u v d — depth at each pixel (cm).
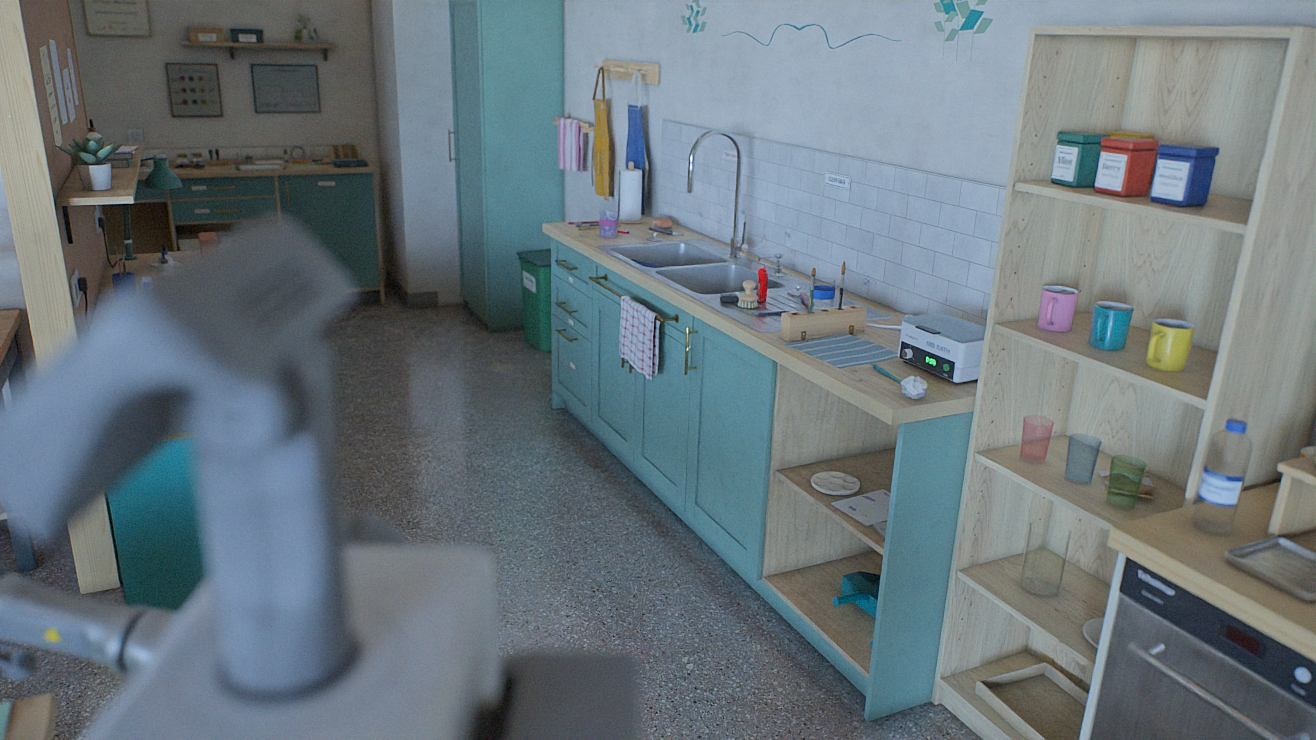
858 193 326.5
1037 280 235.1
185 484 259.3
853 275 334.2
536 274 542.5
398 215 631.2
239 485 50.7
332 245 616.1
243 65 611.8
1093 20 237.1
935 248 295.8
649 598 315.5
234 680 53.5
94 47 575.1
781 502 301.1
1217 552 168.9
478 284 595.8
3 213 331.6
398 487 386.5
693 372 331.0
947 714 265.0
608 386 405.3
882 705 261.7
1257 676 158.3
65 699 260.6
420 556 68.2
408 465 406.2
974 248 281.0
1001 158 268.8
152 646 100.5
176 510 260.4
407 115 596.7
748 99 383.6
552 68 555.9
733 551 319.8
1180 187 192.1
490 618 68.2
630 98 465.0
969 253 283.0
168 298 41.1
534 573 328.0
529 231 580.1
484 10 529.9
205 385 41.0
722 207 410.5
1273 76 198.0
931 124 292.2
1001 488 252.8
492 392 491.0
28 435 41.5
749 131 385.7
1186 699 170.7
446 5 586.9
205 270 45.1
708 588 322.2
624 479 399.3
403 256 632.0
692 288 368.9
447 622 60.7
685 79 428.6
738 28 384.1
